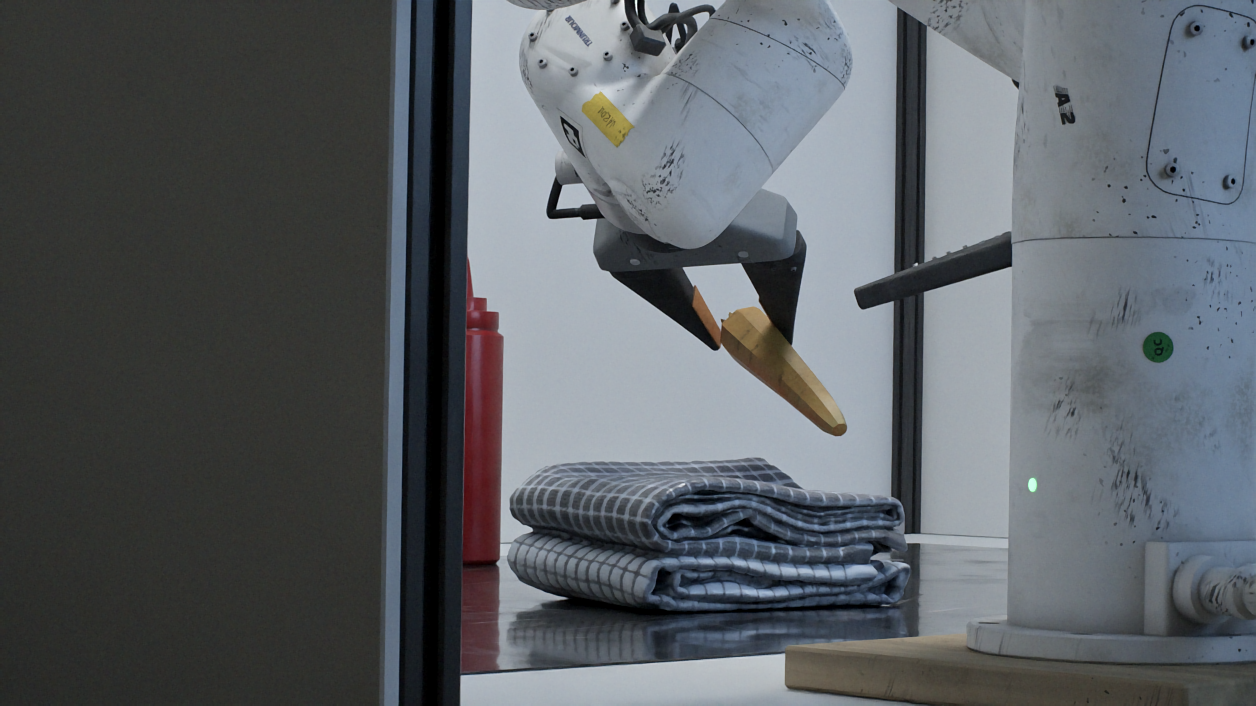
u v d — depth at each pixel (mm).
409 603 685
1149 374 1010
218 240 736
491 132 2168
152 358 759
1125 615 1009
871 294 1591
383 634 680
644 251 1535
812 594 1473
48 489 798
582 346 2231
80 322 787
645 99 1353
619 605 1456
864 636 1302
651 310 2282
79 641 783
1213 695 932
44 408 801
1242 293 1025
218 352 735
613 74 1373
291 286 711
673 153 1333
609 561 1449
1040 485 1031
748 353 1604
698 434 2318
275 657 712
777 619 1402
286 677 708
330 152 700
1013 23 1091
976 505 2429
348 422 692
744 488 1448
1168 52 1010
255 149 725
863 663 1030
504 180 2177
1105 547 1012
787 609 1475
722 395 2337
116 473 771
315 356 703
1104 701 947
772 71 1345
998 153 2422
